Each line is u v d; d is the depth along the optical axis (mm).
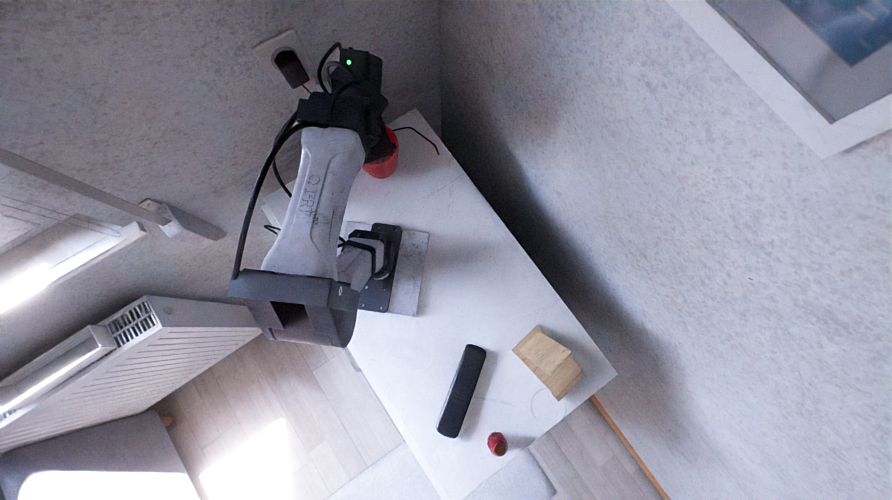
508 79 701
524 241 1177
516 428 713
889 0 236
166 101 587
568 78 556
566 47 522
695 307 617
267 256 343
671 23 376
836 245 365
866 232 336
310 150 382
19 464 1002
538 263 1186
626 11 411
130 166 647
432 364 737
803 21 278
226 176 812
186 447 1543
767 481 748
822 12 266
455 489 687
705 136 418
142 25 482
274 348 1643
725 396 697
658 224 575
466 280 777
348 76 440
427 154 841
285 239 348
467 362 719
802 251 399
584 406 1620
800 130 316
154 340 980
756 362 566
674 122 442
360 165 428
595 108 544
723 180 431
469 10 678
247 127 731
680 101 419
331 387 1612
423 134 853
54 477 1050
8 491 971
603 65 484
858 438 482
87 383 956
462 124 1044
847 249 358
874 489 511
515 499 1526
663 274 640
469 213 811
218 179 805
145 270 920
